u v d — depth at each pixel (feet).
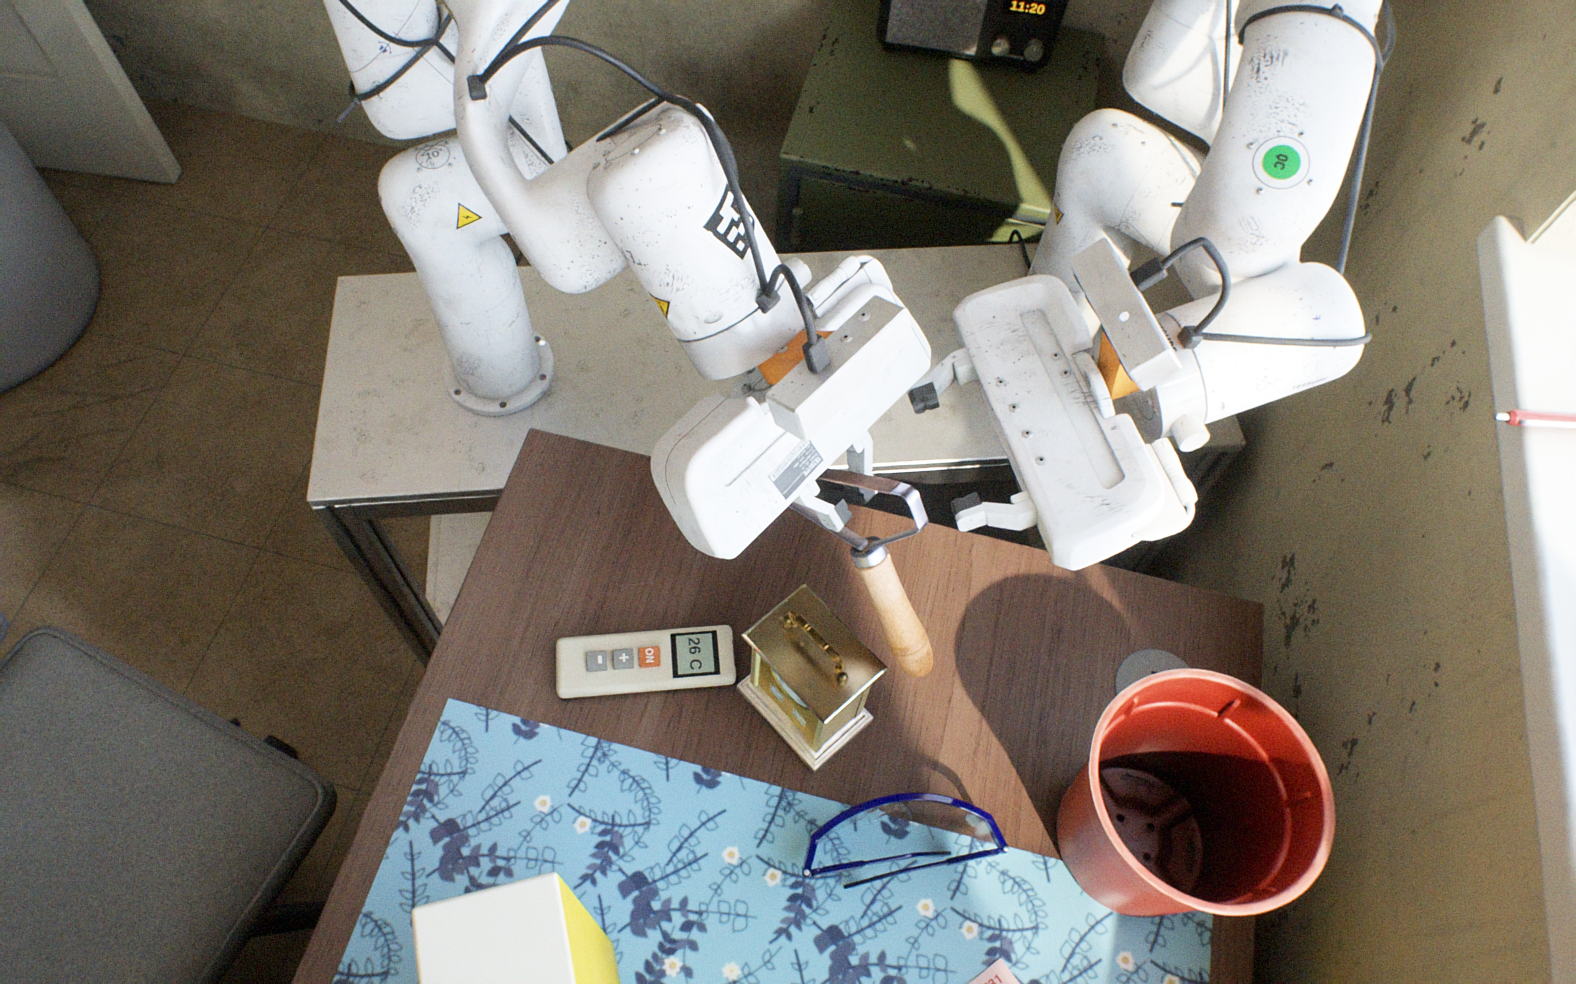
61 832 3.526
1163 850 2.705
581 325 4.024
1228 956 2.605
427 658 4.967
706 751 2.813
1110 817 2.737
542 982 1.656
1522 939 1.964
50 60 6.170
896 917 2.624
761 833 2.713
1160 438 2.152
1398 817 2.467
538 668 2.909
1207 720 2.517
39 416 6.102
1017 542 4.966
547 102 2.954
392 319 4.013
